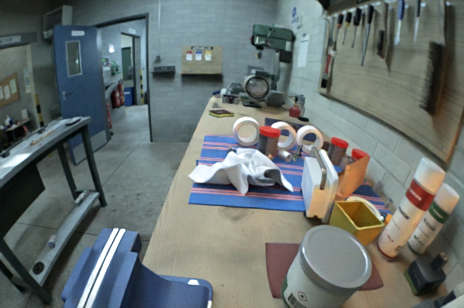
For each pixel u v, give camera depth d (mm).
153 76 2525
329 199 404
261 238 419
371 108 615
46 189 2109
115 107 4042
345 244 258
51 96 2473
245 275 349
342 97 824
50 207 1841
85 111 2449
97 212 1819
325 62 927
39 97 2200
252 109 1412
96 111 2688
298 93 1489
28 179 911
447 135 276
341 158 706
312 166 462
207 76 2525
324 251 248
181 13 1904
